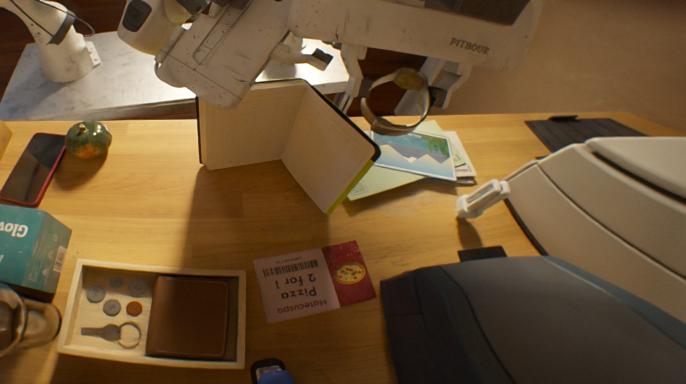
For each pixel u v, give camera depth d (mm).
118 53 954
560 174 315
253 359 280
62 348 265
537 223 339
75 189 442
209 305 308
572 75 615
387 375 258
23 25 2265
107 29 2150
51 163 464
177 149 494
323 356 278
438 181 431
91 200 430
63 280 345
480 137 495
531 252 339
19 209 330
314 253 370
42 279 307
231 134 398
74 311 303
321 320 308
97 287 333
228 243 385
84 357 279
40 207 419
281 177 455
